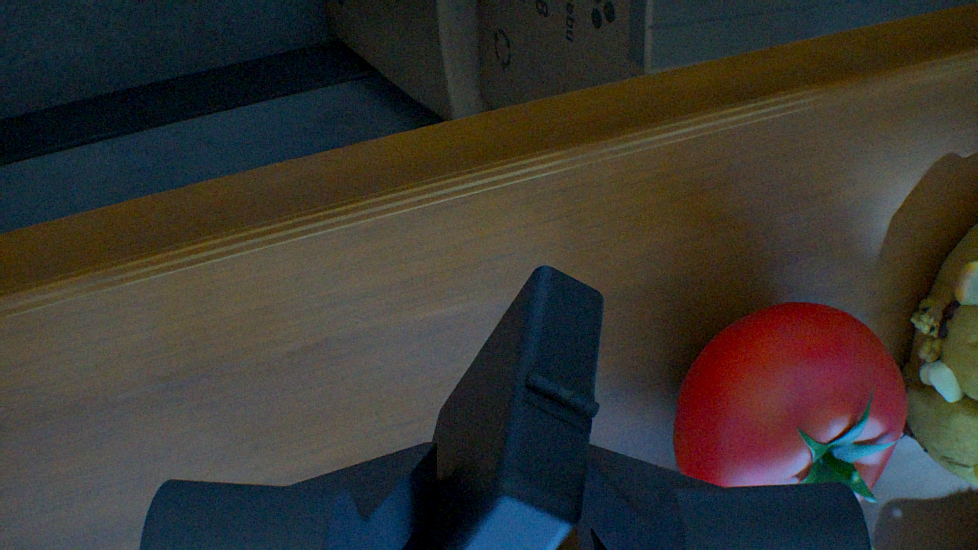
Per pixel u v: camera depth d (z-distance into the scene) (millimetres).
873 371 315
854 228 352
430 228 300
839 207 347
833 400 311
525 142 313
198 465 301
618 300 330
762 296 349
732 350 319
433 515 206
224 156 1087
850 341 316
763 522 140
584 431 196
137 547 303
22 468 283
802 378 309
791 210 341
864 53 349
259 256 286
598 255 322
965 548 435
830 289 358
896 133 345
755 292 347
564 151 308
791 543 138
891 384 318
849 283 360
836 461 319
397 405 316
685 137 318
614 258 324
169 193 304
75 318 274
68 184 1065
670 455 359
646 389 345
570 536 356
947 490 417
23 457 282
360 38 1197
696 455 321
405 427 320
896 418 322
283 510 142
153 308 281
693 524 140
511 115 328
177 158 1091
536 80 935
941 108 348
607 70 842
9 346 271
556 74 905
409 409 318
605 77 846
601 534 188
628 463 194
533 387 197
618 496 175
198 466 301
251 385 298
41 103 1206
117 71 1224
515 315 223
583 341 214
